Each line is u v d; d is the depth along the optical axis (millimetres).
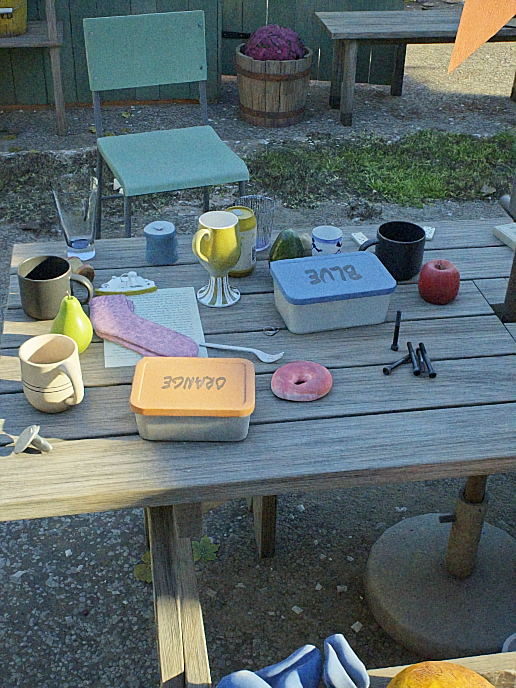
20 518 1226
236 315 1605
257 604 2017
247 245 1676
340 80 4594
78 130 4348
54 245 1804
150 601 2016
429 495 2319
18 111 4541
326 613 2001
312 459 1293
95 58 2985
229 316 1602
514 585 1986
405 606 1939
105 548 2143
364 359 1502
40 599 2013
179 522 1310
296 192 3795
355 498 2304
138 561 2108
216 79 4619
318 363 1489
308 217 3630
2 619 1966
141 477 1253
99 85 3022
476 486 1851
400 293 1682
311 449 1310
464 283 1719
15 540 2157
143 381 1323
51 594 2026
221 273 1602
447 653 1876
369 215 3652
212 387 1315
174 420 1288
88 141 4236
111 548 2143
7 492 1222
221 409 1271
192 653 1439
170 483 1244
